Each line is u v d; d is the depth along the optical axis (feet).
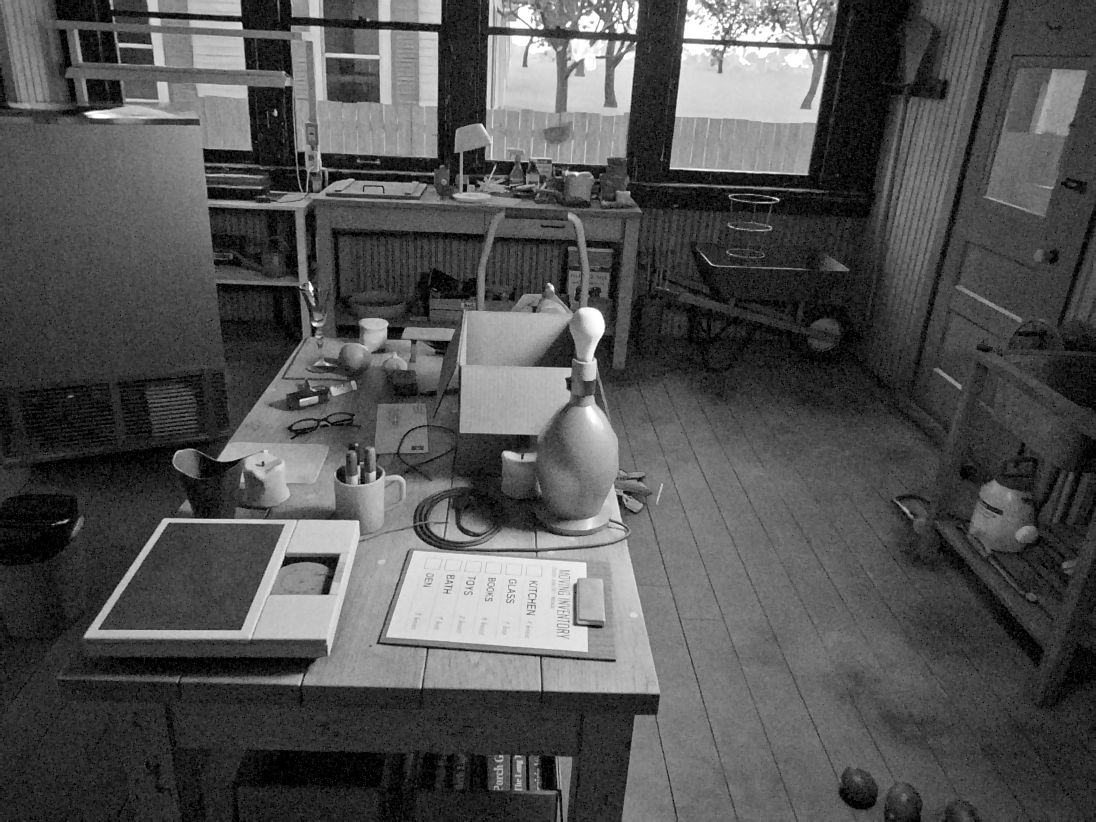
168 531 4.053
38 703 6.757
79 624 7.672
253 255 15.558
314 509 4.604
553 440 4.342
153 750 3.649
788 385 14.130
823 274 13.851
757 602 8.444
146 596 3.580
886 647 7.879
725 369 14.610
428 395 6.140
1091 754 6.758
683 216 15.380
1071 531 8.966
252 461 4.605
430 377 6.502
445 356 5.674
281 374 6.421
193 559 3.847
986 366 8.174
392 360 6.429
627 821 5.969
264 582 3.715
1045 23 10.450
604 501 4.532
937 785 6.392
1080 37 9.792
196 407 10.585
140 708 3.556
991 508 8.429
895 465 11.482
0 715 6.624
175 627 3.402
